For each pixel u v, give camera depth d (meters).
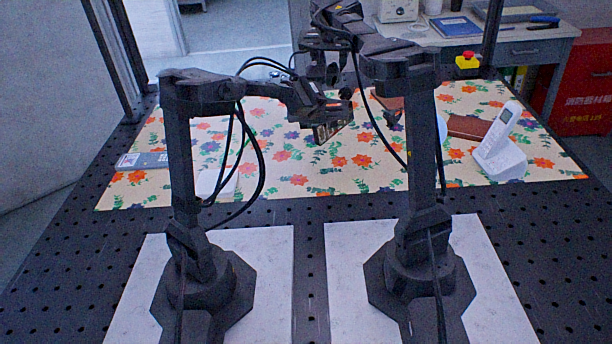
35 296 0.855
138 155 1.238
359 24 0.732
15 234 2.148
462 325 0.647
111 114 2.444
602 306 0.727
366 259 0.840
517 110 0.973
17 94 2.075
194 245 0.678
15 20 1.937
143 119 1.454
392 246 0.756
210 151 1.247
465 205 0.967
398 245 0.696
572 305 0.734
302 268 0.858
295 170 1.133
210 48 4.191
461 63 1.482
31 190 2.322
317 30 0.884
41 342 0.765
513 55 1.903
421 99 0.591
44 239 0.995
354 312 0.744
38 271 0.912
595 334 0.687
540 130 1.189
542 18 1.831
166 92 0.585
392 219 0.925
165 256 0.893
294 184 1.084
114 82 1.362
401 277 0.711
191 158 0.635
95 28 1.249
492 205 0.959
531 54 1.900
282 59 3.782
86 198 1.113
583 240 0.851
